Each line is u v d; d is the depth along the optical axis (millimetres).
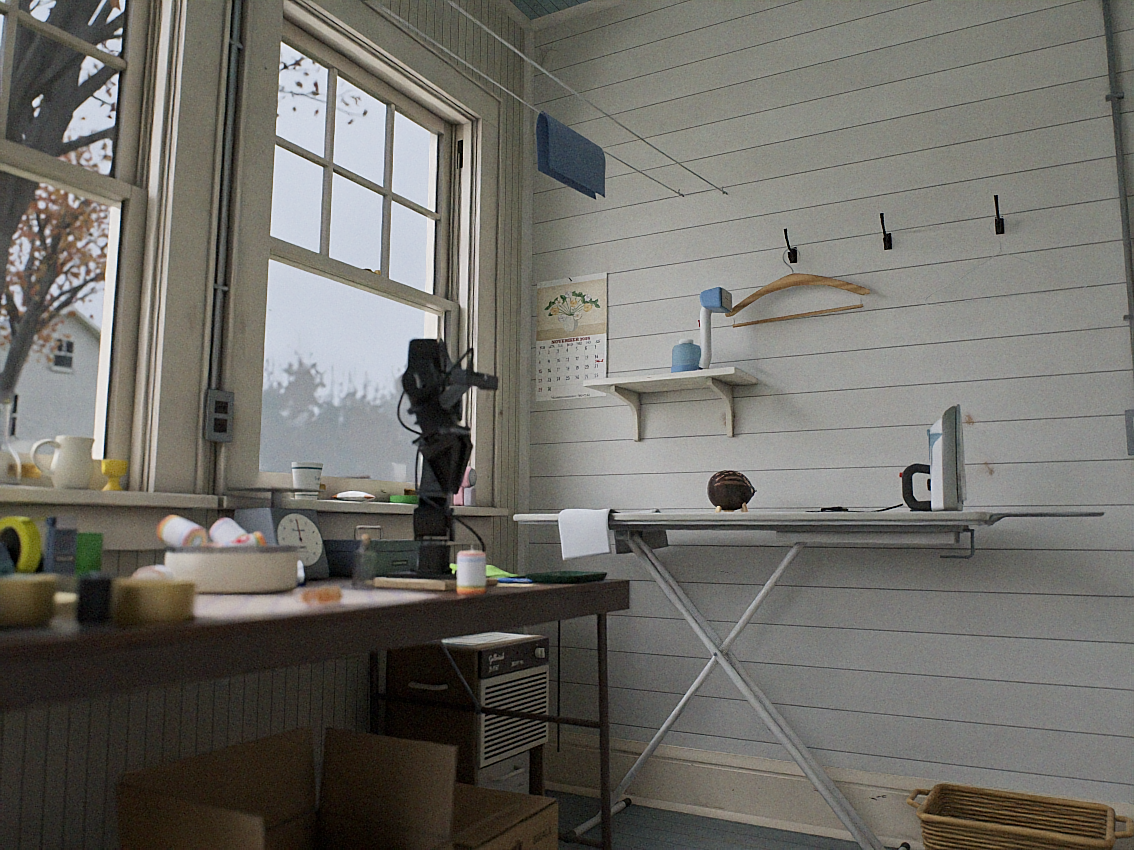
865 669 2494
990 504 2380
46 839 1633
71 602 1135
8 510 1595
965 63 2533
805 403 2662
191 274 1964
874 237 2612
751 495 2538
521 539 3075
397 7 2669
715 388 2651
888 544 2500
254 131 2140
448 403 1608
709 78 2938
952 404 2455
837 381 2621
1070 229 2352
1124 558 2211
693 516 2335
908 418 2510
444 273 2963
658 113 3020
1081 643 2238
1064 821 2121
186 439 1930
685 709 2745
